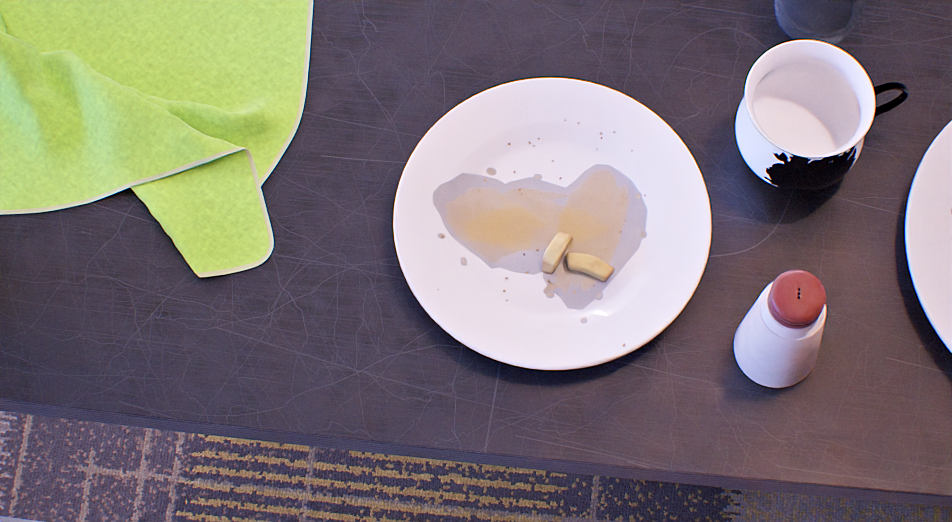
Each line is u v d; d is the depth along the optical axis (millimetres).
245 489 2076
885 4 1460
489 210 1386
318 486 2077
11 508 2068
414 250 1360
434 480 2079
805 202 1395
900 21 1454
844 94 1385
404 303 1367
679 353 1351
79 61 1420
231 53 1445
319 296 1369
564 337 1338
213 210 1393
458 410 1336
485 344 1331
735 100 1428
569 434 1329
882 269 1374
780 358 1295
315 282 1374
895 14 1456
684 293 1344
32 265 1380
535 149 1405
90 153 1412
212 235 1385
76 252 1384
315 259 1380
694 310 1363
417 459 2088
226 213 1392
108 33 1453
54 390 1343
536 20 1455
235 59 1443
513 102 1406
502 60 1442
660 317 1338
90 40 1451
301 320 1362
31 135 1413
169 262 1380
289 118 1422
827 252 1380
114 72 1440
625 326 1339
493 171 1398
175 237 1379
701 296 1367
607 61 1441
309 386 1343
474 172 1396
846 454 1321
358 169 1408
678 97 1429
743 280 1372
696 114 1423
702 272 1350
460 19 1456
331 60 1443
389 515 2064
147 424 1353
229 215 1392
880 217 1390
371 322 1362
